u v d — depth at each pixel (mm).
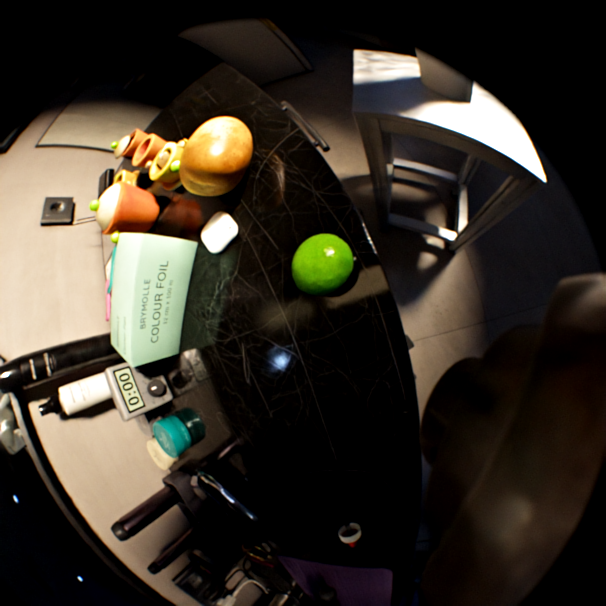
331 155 664
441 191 493
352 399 159
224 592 341
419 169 427
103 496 261
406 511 153
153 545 295
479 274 531
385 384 143
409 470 145
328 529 209
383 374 142
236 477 263
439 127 91
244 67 342
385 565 180
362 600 224
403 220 545
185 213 193
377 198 437
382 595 195
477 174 339
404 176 552
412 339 766
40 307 226
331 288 122
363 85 98
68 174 215
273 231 154
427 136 128
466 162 241
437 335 704
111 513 259
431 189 515
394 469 153
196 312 219
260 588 423
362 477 170
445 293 641
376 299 132
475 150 86
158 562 224
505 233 383
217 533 324
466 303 600
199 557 282
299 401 184
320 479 195
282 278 162
